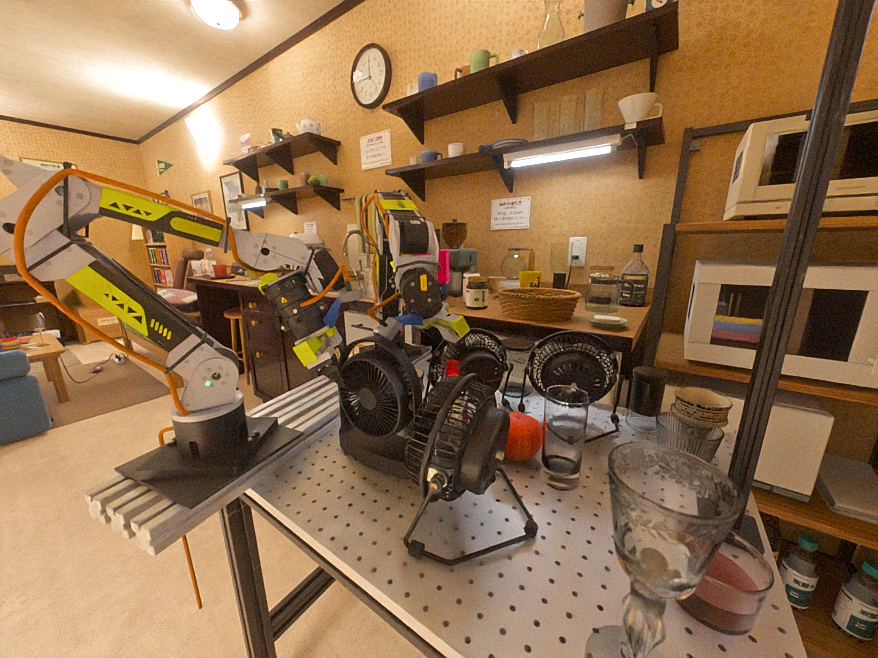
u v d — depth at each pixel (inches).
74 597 40.89
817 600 36.25
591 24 41.37
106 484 18.26
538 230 57.18
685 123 43.27
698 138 42.81
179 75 101.60
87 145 150.48
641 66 44.75
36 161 139.08
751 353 30.83
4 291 136.77
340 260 90.19
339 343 23.47
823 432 30.16
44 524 51.73
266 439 21.93
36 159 138.83
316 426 24.82
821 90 12.28
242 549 26.40
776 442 32.22
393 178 73.73
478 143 60.47
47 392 98.73
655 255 48.01
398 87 68.25
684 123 43.33
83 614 38.99
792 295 13.67
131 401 92.57
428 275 20.16
